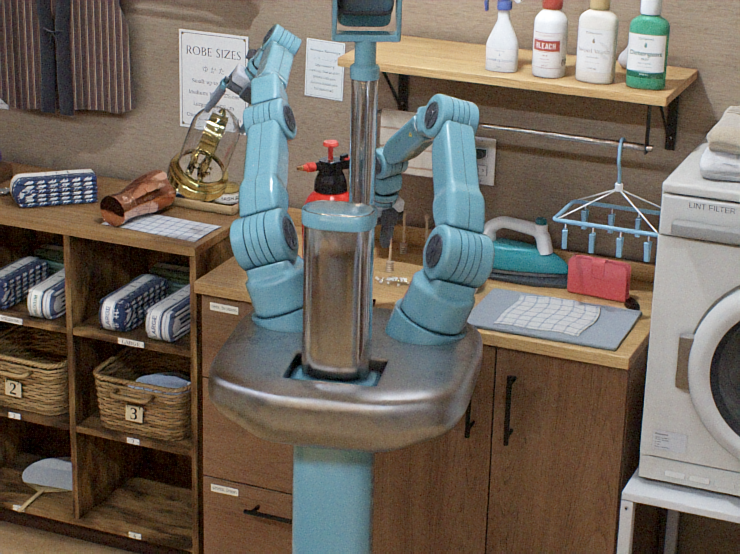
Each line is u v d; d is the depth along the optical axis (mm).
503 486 4051
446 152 3500
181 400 4466
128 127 4724
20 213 4466
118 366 4664
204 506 4397
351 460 3318
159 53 4618
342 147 4496
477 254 3395
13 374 4568
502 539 4095
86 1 4550
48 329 4518
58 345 4904
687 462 3857
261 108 3669
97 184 4719
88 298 4538
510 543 4090
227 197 4509
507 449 4017
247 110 3683
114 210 4366
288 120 3679
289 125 3677
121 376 4676
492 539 4105
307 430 3231
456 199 3432
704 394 3734
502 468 4037
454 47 4223
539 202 4334
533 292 4175
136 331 4480
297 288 3469
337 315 3239
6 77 4734
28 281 4667
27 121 4843
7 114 4862
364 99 3341
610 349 3840
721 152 3674
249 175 3560
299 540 3399
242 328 3501
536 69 3953
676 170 3751
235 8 4492
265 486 4307
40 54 4651
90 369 4604
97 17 4556
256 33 4491
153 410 4485
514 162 4328
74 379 4535
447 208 3429
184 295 4503
